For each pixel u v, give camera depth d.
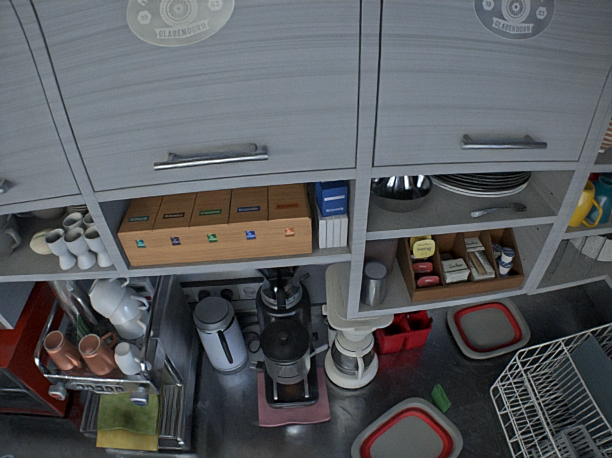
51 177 0.517
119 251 0.631
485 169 0.584
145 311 0.810
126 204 0.678
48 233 0.691
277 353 0.814
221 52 0.435
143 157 0.518
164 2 0.383
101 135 0.486
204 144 0.517
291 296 0.894
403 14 0.420
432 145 0.549
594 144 0.562
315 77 0.469
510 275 0.844
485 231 0.854
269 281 0.924
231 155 0.498
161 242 0.638
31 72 0.406
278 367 0.895
